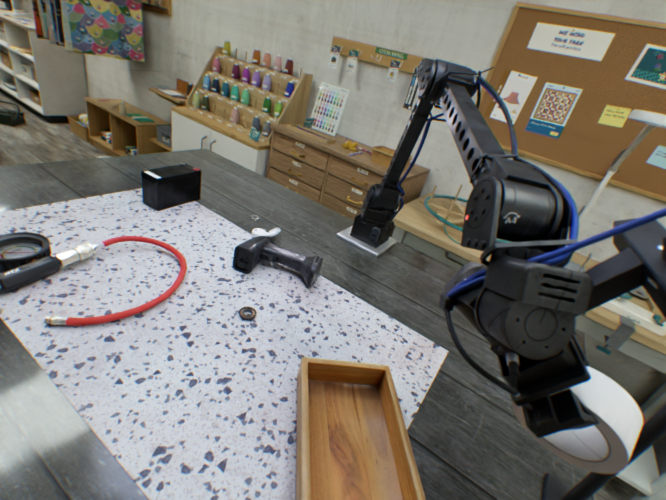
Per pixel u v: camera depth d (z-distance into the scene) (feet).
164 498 1.301
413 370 2.152
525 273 0.832
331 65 6.825
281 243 3.131
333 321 2.376
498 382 0.989
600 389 1.118
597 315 3.929
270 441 1.574
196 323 2.080
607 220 5.247
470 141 1.407
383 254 3.396
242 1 7.823
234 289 2.429
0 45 13.474
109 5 8.580
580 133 5.082
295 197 4.139
